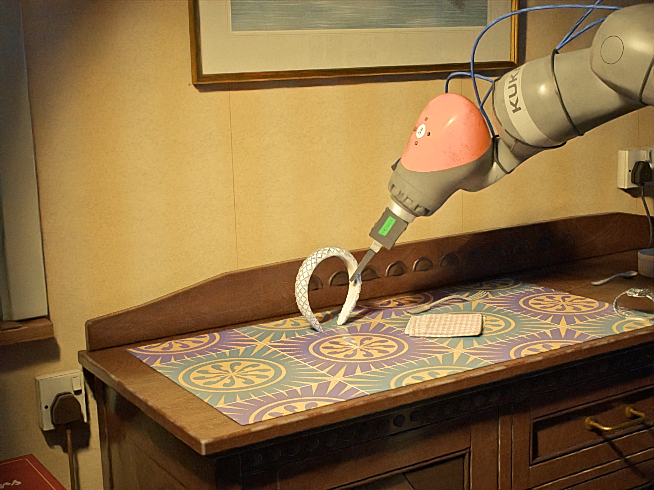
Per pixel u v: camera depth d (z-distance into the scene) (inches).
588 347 64.28
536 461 64.79
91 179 66.50
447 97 66.01
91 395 68.76
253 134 72.33
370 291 77.50
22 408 66.34
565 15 86.46
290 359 63.09
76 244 66.62
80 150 65.82
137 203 68.45
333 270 75.40
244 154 72.19
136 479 63.32
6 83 62.10
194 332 70.03
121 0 65.78
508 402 62.66
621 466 69.21
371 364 61.59
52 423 66.35
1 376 65.29
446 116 65.00
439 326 67.60
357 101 76.59
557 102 58.84
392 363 61.66
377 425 57.32
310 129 74.77
